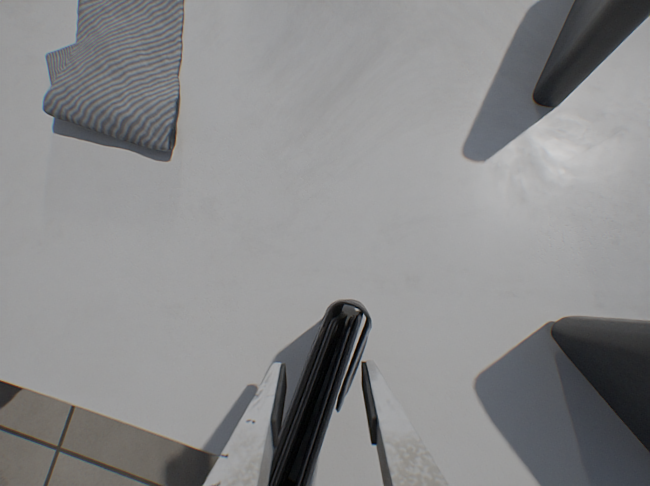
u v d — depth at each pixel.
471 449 0.189
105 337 0.227
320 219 0.220
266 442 0.110
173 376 0.217
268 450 0.114
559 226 0.201
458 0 0.231
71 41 0.267
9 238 0.248
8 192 0.254
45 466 0.949
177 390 0.216
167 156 0.241
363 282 0.211
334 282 0.213
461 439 0.191
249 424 0.115
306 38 0.241
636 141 0.203
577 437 0.184
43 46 0.270
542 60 0.217
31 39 0.272
